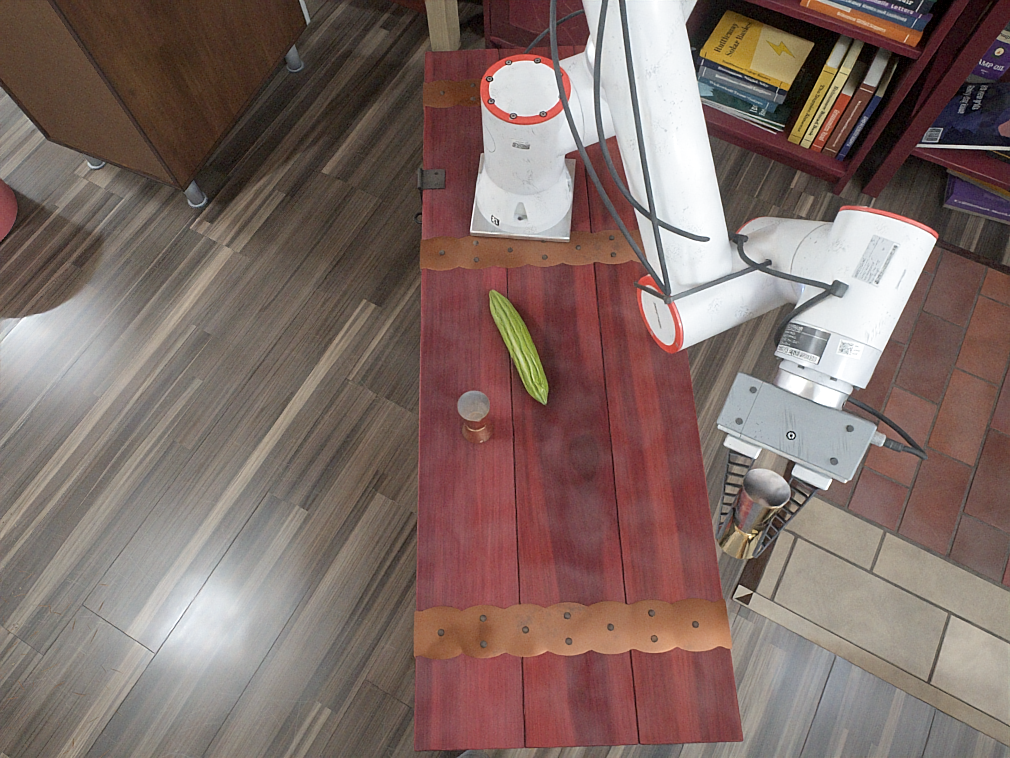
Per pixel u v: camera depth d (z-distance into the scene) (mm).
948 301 1585
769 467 1460
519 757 1266
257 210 1740
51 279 1677
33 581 1406
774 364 1549
